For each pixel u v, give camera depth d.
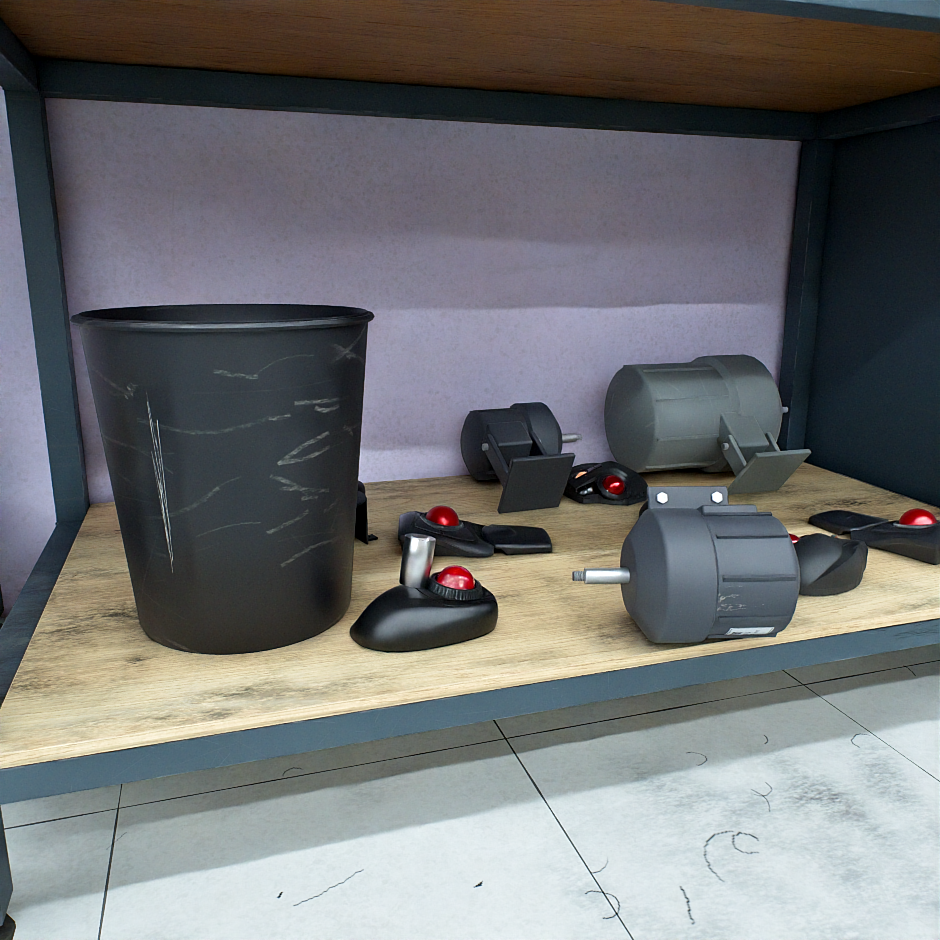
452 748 0.900
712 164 1.403
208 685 0.693
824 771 0.863
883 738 0.923
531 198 1.319
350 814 0.792
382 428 1.331
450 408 1.359
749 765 0.873
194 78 1.082
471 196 1.289
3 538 1.194
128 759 0.627
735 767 0.869
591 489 1.208
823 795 0.824
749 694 1.015
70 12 0.834
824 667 1.084
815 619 0.827
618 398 1.345
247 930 0.655
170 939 0.646
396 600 0.764
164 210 1.160
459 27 0.880
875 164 1.317
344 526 0.788
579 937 0.650
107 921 0.663
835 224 1.409
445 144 1.258
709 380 1.308
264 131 1.176
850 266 1.383
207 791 0.825
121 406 0.688
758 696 1.011
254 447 0.690
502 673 0.716
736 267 1.463
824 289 1.444
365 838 0.760
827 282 1.436
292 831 0.768
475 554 0.988
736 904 0.684
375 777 0.849
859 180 1.351
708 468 1.379
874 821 0.787
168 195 1.157
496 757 0.884
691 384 1.294
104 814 0.790
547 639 0.780
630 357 1.439
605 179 1.350
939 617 0.860
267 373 0.676
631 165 1.358
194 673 0.713
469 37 0.920
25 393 1.159
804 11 0.679
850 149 1.365
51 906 0.678
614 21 0.855
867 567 0.968
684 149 1.381
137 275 1.168
